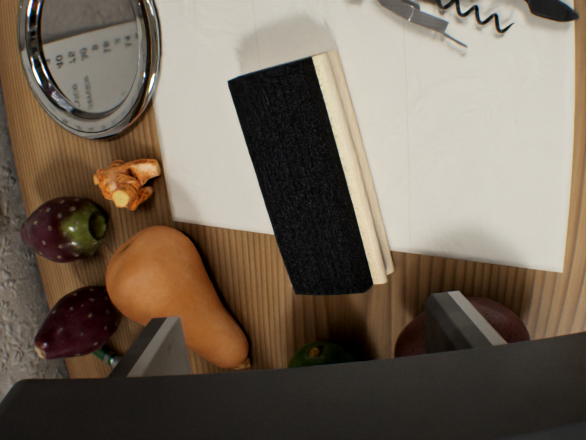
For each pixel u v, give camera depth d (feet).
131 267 1.210
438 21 0.874
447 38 0.918
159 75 1.226
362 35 0.985
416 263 1.110
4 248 1.657
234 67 1.131
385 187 1.079
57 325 1.411
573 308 0.987
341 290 1.094
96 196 1.475
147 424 0.235
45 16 1.322
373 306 1.196
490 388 0.236
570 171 0.902
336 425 0.225
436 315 0.437
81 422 0.238
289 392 0.252
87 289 1.513
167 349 0.432
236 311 1.389
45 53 1.369
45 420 0.240
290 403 0.244
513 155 0.940
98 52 1.281
